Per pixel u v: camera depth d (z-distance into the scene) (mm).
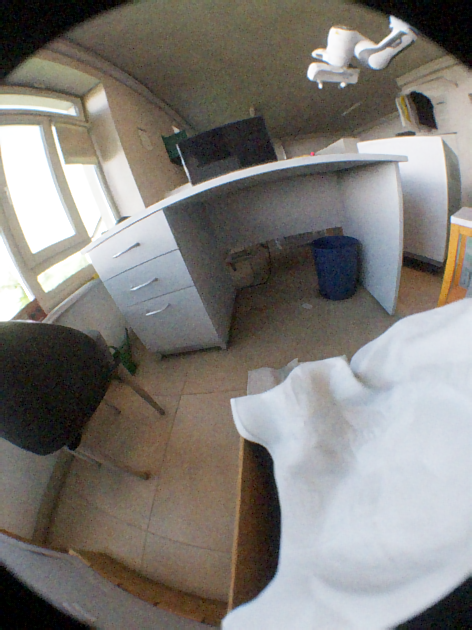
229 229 1185
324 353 783
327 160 446
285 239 1449
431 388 102
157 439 657
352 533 61
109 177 1173
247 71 1268
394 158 386
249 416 218
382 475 87
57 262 816
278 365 812
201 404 757
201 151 842
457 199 704
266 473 271
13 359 199
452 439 60
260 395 223
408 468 74
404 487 64
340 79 281
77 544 235
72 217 890
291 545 83
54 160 622
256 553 132
